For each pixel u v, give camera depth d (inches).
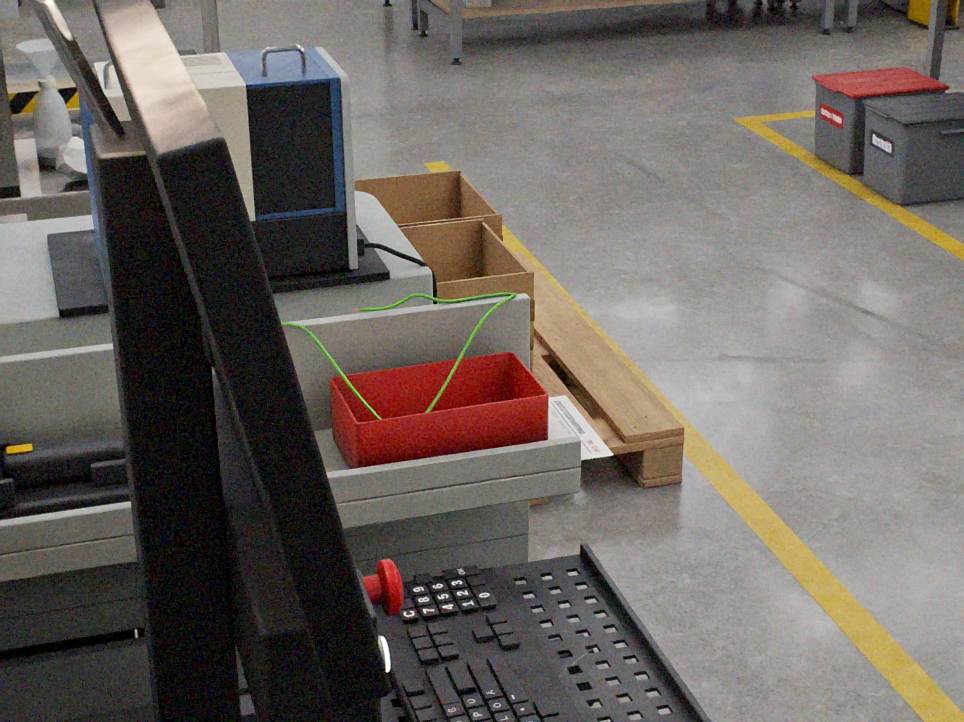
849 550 135.68
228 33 314.77
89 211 128.96
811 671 119.96
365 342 66.15
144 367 42.06
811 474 147.97
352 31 315.31
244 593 41.97
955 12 312.08
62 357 62.66
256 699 42.46
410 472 61.63
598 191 223.53
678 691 55.54
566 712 53.92
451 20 287.09
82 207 128.11
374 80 280.45
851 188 223.58
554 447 63.06
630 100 266.83
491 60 292.78
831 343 175.10
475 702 54.08
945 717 114.70
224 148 30.19
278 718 40.44
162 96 33.36
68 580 66.52
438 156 239.24
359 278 81.93
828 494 144.51
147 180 40.13
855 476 147.54
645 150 241.00
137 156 39.84
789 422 157.73
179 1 342.88
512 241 205.42
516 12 294.78
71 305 78.48
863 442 153.69
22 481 60.41
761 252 200.96
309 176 79.66
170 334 41.91
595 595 61.61
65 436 63.99
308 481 33.45
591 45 302.66
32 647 99.83
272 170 78.99
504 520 71.53
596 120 256.08
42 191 127.71
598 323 180.81
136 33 38.63
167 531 44.13
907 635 124.14
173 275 41.30
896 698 116.83
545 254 201.06
